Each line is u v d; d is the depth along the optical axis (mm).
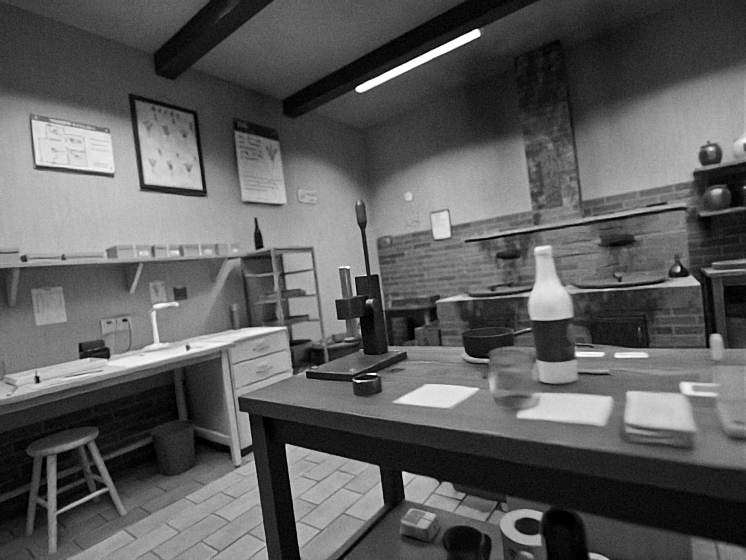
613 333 2668
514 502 1461
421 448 730
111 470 2438
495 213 4038
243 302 3329
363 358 1180
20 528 1953
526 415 660
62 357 2292
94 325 2439
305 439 920
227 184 3304
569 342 789
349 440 837
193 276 2993
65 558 1675
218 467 2411
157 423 2687
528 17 3008
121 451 2410
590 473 531
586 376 824
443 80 3894
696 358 845
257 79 3440
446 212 4345
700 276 3104
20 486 2035
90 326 2421
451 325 3404
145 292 2702
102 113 2577
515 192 3902
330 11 2673
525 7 2879
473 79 3948
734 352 850
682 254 2989
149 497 2135
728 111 2915
